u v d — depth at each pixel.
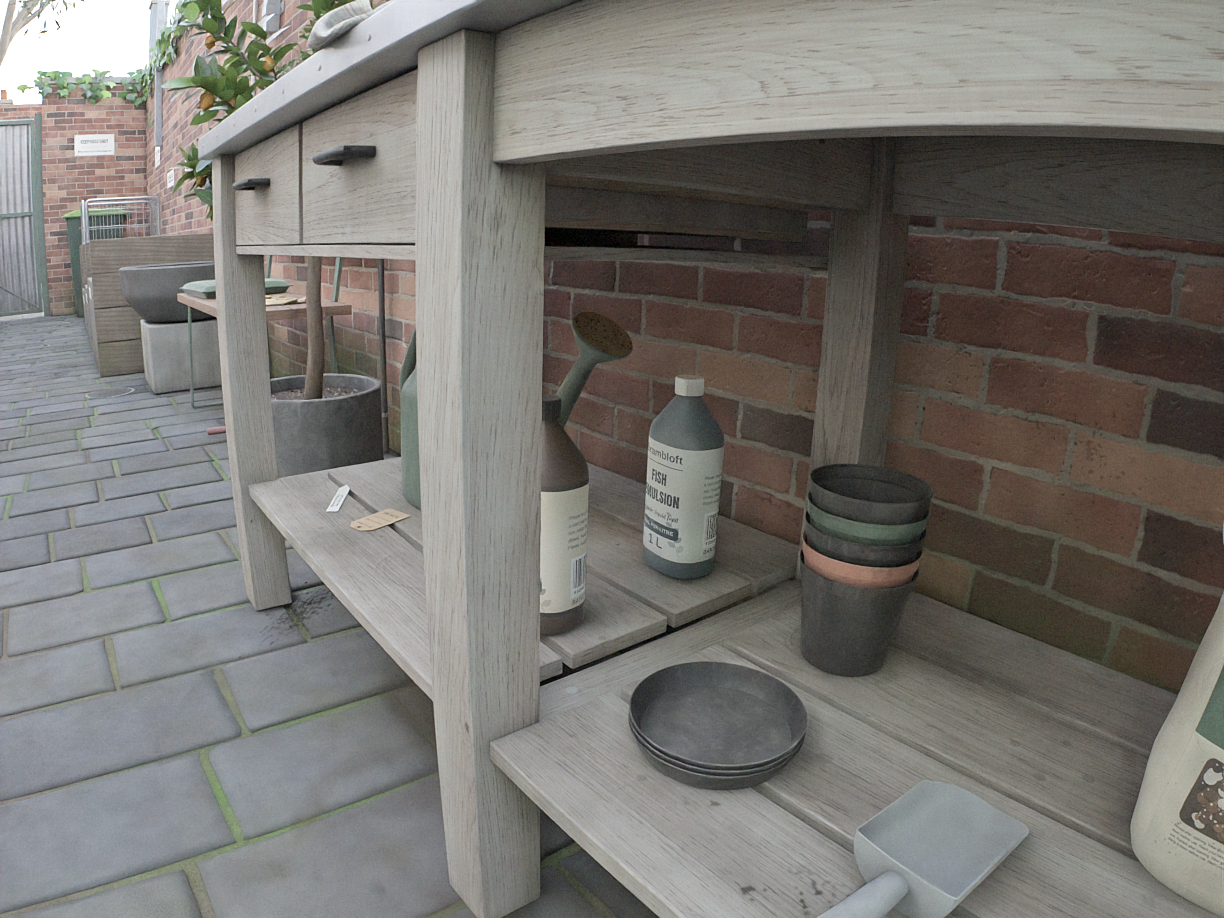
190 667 1.074
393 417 2.230
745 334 1.124
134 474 1.957
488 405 0.527
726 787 0.540
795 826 0.503
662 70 0.348
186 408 2.756
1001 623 0.851
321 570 0.909
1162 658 0.687
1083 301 0.719
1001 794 0.519
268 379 1.183
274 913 0.648
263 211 0.942
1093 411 0.729
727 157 0.639
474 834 0.627
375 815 0.807
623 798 0.537
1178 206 0.549
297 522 1.050
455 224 0.483
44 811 0.726
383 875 0.717
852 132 0.283
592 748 0.596
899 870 0.410
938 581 0.919
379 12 0.493
